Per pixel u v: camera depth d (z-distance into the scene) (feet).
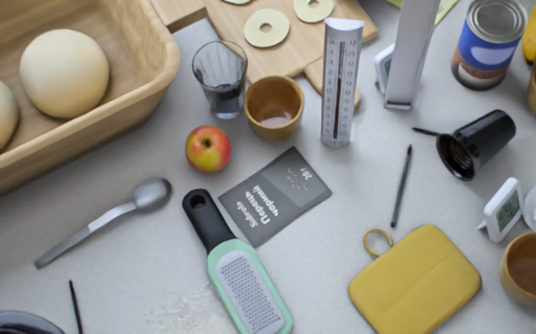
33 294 3.024
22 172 3.021
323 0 3.501
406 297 2.892
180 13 3.078
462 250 3.012
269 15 3.479
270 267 3.022
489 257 2.993
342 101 2.935
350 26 2.484
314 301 2.952
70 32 3.309
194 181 3.207
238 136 3.291
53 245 3.112
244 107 3.112
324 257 3.029
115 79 3.391
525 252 2.928
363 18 3.467
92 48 3.264
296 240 3.067
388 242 3.042
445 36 3.463
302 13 3.476
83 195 3.205
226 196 3.156
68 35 3.274
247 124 3.315
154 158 3.265
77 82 3.194
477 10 3.077
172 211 3.151
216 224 3.026
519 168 3.155
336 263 3.015
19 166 2.919
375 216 3.094
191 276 3.023
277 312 2.893
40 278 3.052
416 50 2.923
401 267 2.948
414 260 2.958
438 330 2.878
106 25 3.516
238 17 3.506
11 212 3.188
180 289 3.002
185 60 3.479
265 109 3.306
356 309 2.930
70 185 3.229
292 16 3.493
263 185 3.162
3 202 3.210
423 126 3.265
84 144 3.106
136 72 3.383
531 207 3.069
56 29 3.527
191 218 3.068
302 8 3.488
